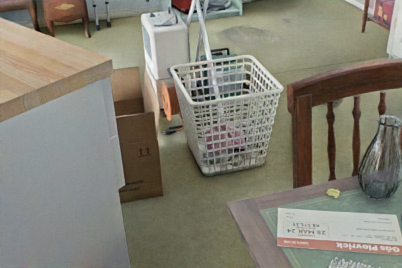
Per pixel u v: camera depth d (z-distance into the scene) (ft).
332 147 3.831
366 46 11.783
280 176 7.535
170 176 7.623
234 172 7.659
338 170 7.618
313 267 2.637
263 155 7.637
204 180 7.510
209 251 6.249
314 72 10.644
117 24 13.686
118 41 12.579
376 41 12.031
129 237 6.510
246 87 9.915
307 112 3.583
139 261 6.142
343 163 7.770
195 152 7.706
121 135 6.514
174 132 8.704
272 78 7.264
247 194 7.192
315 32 12.680
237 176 7.569
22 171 3.468
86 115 3.737
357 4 14.209
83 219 4.071
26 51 3.921
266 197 3.148
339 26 12.997
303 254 2.720
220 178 7.540
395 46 10.360
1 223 3.478
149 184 7.059
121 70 7.630
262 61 11.228
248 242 2.811
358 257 2.687
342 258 2.685
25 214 3.610
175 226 6.662
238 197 7.140
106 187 4.152
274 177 7.518
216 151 7.633
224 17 13.884
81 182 3.921
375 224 2.896
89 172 3.951
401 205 3.041
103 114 3.862
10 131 3.294
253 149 7.499
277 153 8.065
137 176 6.940
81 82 3.602
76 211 3.983
